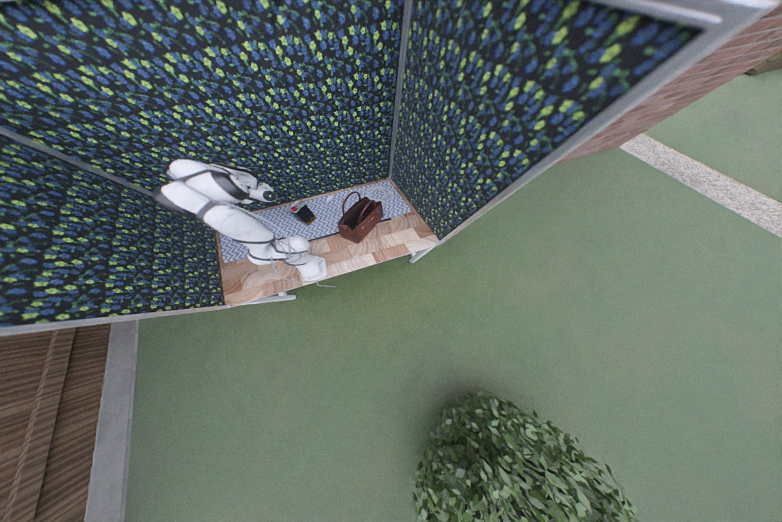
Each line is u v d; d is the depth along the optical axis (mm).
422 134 726
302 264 840
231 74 532
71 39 401
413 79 628
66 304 460
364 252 1028
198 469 1160
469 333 1464
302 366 1395
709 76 1471
